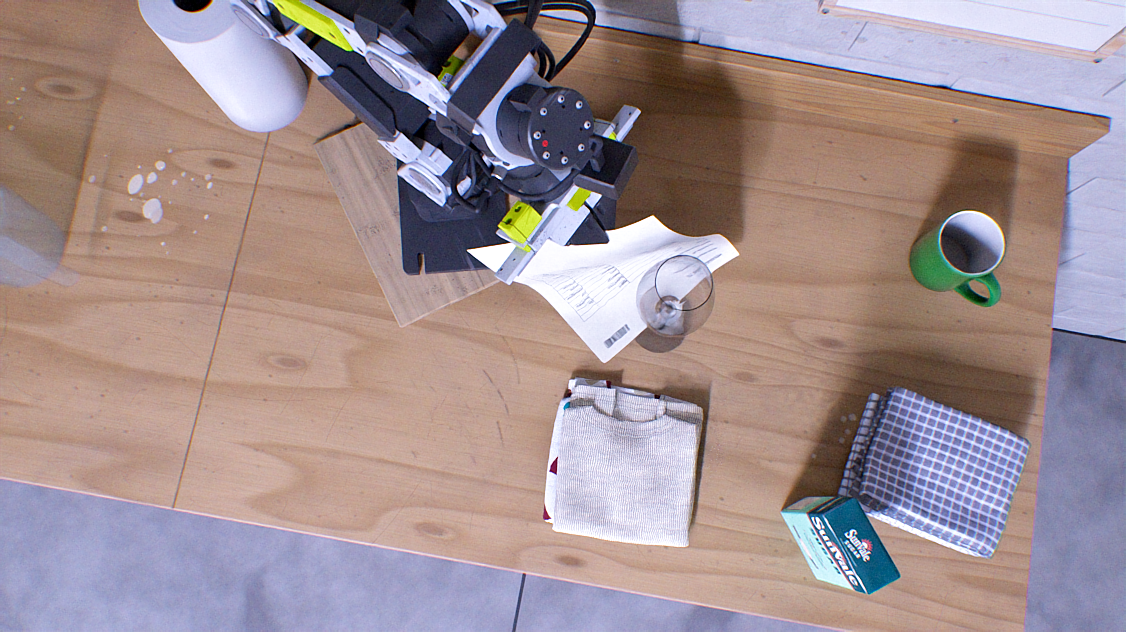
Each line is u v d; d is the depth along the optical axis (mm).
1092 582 1954
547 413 1101
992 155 1175
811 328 1129
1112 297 1762
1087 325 1974
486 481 1085
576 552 1074
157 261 1119
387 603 1903
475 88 686
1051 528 1971
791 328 1128
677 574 1073
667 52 1090
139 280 1114
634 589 1069
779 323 1129
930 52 1025
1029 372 1128
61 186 1131
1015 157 1176
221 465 1079
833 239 1149
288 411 1092
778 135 1171
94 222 1125
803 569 1079
